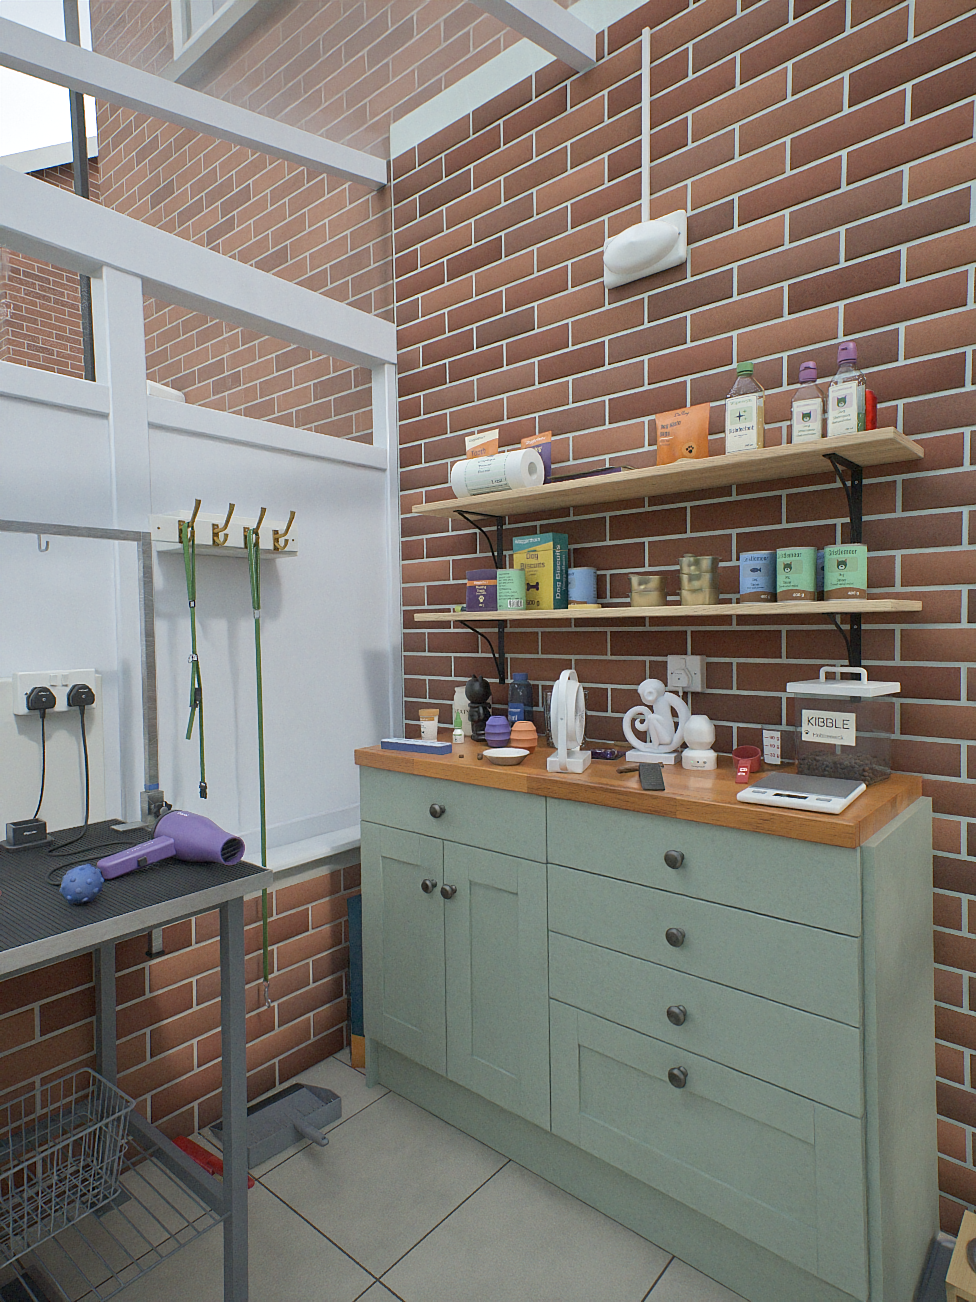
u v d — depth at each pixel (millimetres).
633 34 1891
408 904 1886
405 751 1917
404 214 2421
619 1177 1567
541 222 2084
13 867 1370
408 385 2440
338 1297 1418
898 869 1322
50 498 1718
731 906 1346
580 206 2003
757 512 1729
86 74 1779
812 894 1248
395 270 2458
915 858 1420
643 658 1935
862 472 1587
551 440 2089
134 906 1165
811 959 1253
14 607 1667
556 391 2072
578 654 2057
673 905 1409
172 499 1930
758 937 1308
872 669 1589
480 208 2221
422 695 2451
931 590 1519
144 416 1859
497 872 1684
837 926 1225
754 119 1709
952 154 1474
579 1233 1548
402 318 2446
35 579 1697
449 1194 1654
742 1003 1332
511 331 2163
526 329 2129
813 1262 1275
